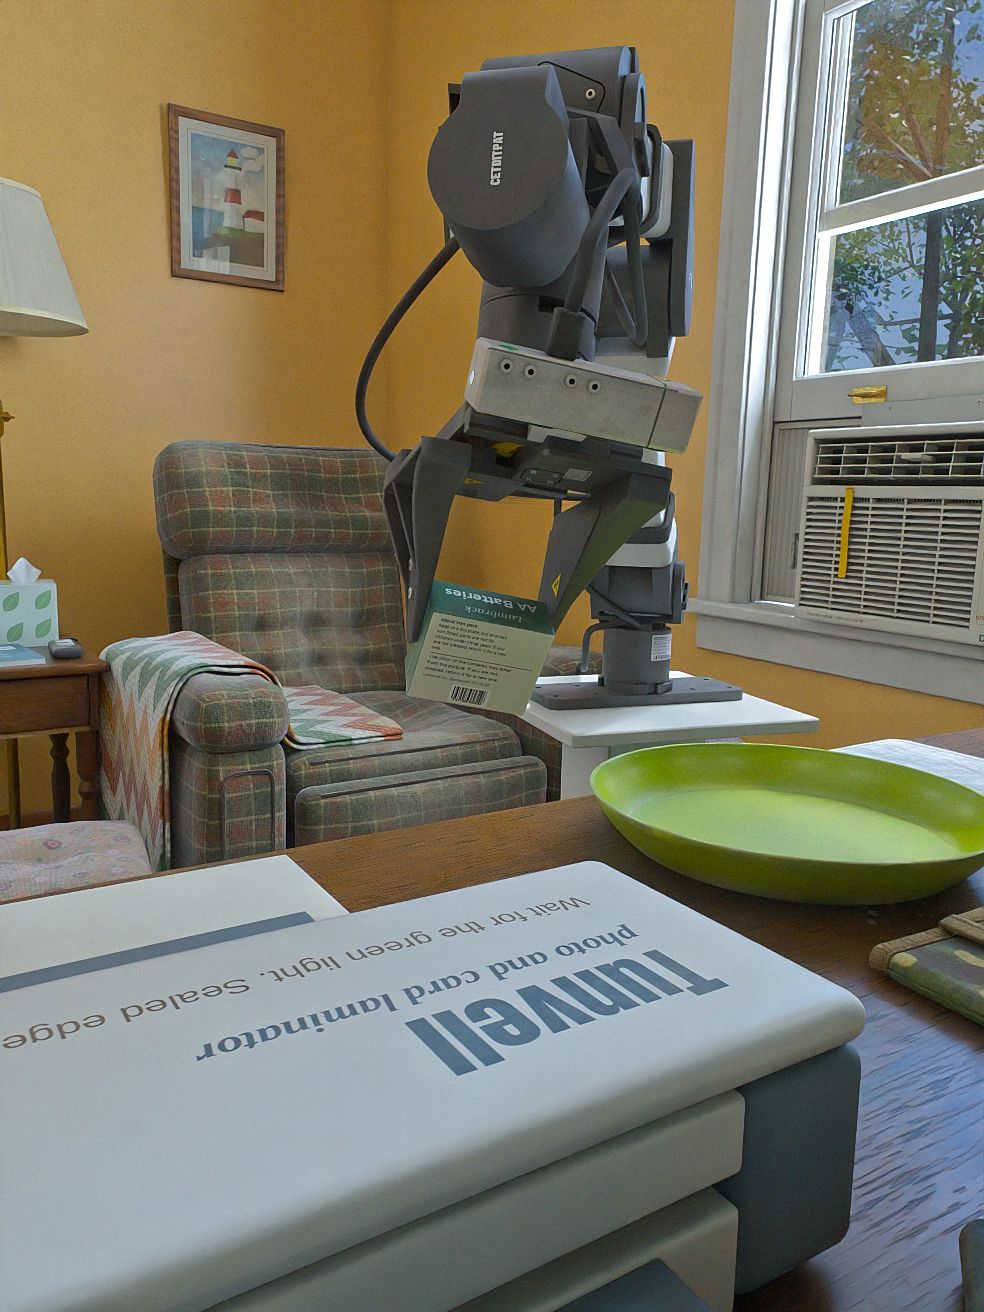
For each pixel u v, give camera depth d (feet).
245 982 0.769
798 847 1.689
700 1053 0.691
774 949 1.350
